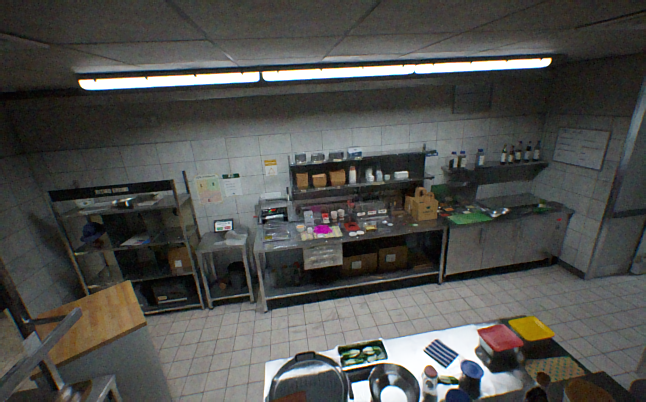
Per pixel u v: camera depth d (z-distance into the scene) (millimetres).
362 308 3418
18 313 1479
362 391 1578
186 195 3384
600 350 2695
